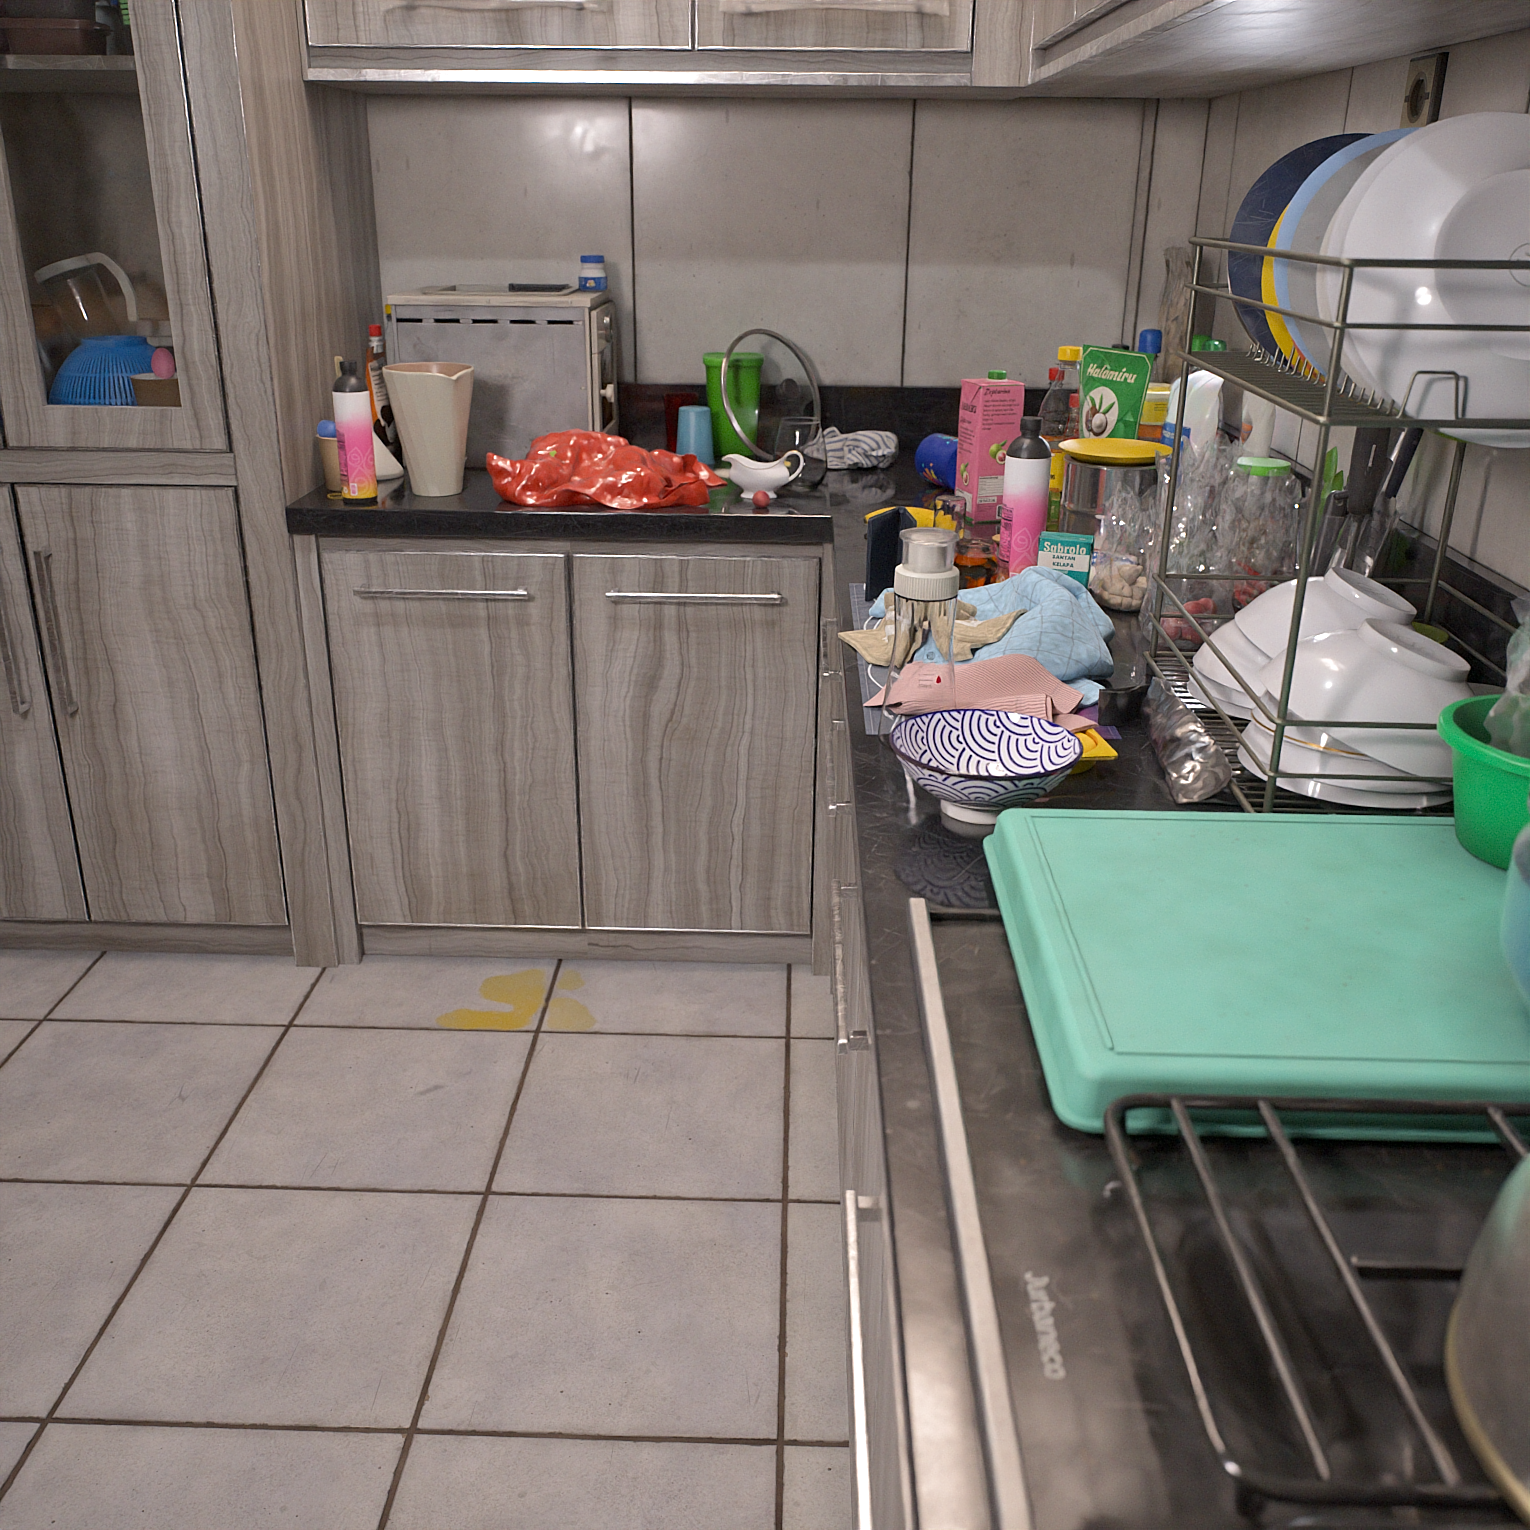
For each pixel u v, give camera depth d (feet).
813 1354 5.509
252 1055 7.358
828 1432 5.164
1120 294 8.690
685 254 8.676
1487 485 4.718
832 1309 5.731
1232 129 7.603
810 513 7.187
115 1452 5.052
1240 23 4.456
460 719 7.654
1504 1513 1.750
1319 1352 1.987
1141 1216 2.083
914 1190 2.334
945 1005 2.827
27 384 7.044
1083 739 4.089
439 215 8.635
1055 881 3.058
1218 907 2.954
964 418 6.973
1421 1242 2.201
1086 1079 2.411
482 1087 7.118
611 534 7.200
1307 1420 1.738
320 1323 5.635
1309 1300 2.083
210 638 7.493
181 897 8.052
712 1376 5.402
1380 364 3.271
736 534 7.182
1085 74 6.464
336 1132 6.769
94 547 7.333
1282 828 3.325
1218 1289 2.100
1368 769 3.581
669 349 8.880
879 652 4.978
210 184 6.689
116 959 8.253
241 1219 6.194
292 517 7.214
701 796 7.776
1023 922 2.981
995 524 6.993
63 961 8.227
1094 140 8.385
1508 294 3.195
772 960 8.278
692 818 7.825
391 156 8.523
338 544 7.389
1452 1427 1.871
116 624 7.480
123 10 6.618
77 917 8.116
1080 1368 1.958
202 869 7.984
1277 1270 2.140
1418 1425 1.739
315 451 7.648
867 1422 2.398
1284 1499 1.646
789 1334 5.604
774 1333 5.608
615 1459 5.047
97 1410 5.224
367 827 7.899
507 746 7.702
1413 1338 2.016
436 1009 7.786
